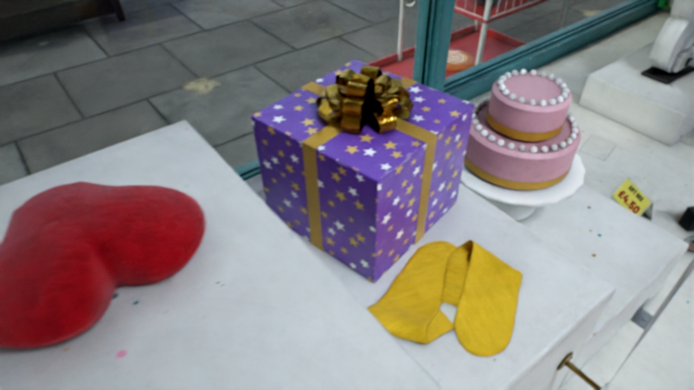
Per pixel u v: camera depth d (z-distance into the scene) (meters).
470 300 0.586
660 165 1.237
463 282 0.608
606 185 1.180
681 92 1.313
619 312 0.745
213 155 0.583
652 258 0.822
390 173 0.510
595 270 0.803
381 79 0.563
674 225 1.076
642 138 1.327
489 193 0.799
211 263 0.456
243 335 0.398
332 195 0.567
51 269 0.384
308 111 0.599
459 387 0.509
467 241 0.654
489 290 0.597
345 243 0.604
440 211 0.683
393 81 0.585
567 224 0.884
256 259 0.459
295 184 0.609
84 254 0.396
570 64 1.658
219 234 0.484
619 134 1.342
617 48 1.747
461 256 0.638
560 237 0.860
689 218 1.047
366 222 0.550
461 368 0.525
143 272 0.412
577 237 0.860
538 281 0.612
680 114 1.240
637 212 1.078
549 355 0.559
